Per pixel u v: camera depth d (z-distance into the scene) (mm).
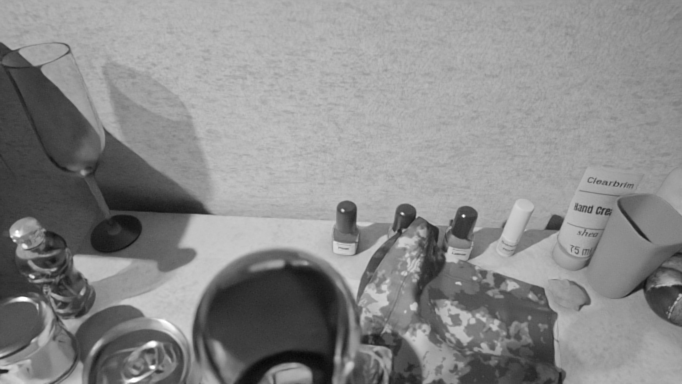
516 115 404
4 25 359
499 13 338
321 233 472
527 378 339
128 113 421
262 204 502
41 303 315
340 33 358
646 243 337
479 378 342
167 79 394
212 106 412
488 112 403
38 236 319
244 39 365
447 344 362
